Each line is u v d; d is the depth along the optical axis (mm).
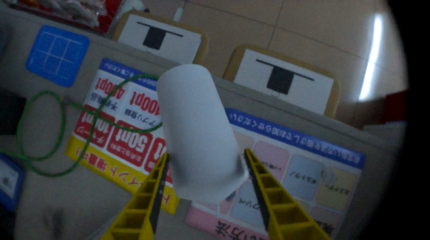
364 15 1076
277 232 91
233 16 1229
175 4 1313
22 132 461
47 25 487
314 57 1107
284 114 358
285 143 350
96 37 454
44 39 482
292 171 341
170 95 201
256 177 133
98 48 449
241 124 368
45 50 476
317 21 1129
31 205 430
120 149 405
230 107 378
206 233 354
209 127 173
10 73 495
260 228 337
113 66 433
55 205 418
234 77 562
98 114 411
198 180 151
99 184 405
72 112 439
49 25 489
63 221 409
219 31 1232
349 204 312
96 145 416
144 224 106
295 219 107
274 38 1164
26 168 445
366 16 1072
